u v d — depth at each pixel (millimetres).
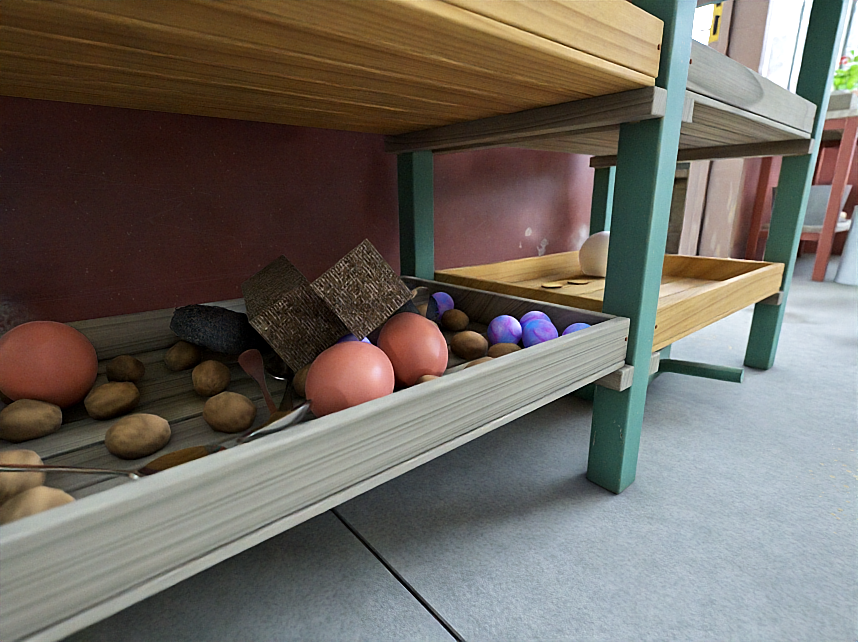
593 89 379
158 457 281
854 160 2330
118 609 183
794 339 1015
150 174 504
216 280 572
